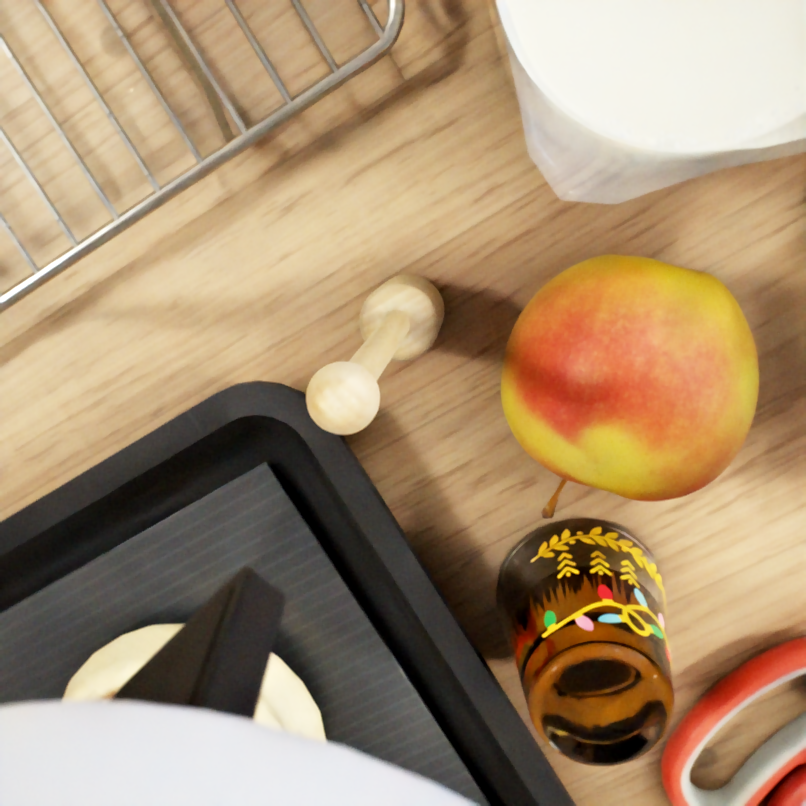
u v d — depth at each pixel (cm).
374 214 24.2
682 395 18.4
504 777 27.9
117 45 23.8
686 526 25.4
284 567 26.6
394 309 22.0
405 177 23.9
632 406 18.5
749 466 24.8
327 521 26.5
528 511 25.9
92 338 26.0
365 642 26.9
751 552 25.4
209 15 23.4
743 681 25.4
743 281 23.6
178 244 25.0
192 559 26.9
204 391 26.0
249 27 21.7
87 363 26.2
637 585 22.9
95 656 26.4
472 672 25.4
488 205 23.8
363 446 25.9
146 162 24.5
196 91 23.9
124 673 24.8
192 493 26.8
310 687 27.5
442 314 23.8
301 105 22.0
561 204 23.6
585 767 27.8
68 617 27.9
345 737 27.8
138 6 23.5
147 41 23.7
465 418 25.4
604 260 20.1
